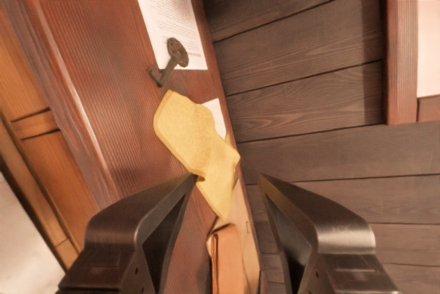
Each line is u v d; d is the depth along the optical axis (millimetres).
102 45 183
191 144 305
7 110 242
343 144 444
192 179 143
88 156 171
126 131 197
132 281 66
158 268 95
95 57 175
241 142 531
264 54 434
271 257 627
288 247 99
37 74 157
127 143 197
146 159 218
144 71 232
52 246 291
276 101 460
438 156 394
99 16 184
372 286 57
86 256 67
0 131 247
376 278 59
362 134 425
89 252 68
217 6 431
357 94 403
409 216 450
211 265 323
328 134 448
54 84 154
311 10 380
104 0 192
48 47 144
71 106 157
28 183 266
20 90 221
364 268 62
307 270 74
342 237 66
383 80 374
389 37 338
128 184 192
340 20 371
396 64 347
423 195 426
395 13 325
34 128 238
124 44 208
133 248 69
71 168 240
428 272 480
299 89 436
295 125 465
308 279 74
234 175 481
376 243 498
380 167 436
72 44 158
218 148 390
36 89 212
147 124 226
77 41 162
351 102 411
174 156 266
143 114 222
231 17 429
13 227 233
